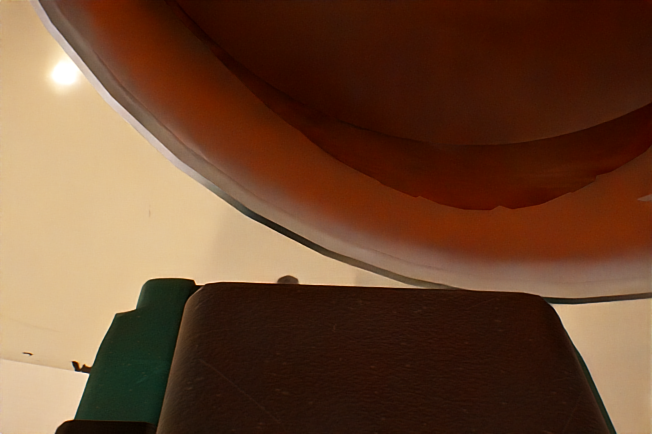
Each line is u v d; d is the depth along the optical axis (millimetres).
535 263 142
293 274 289
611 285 140
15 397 366
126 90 131
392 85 198
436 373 83
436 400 79
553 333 90
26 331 289
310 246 136
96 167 279
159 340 142
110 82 130
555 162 184
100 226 283
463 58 199
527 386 82
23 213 281
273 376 81
